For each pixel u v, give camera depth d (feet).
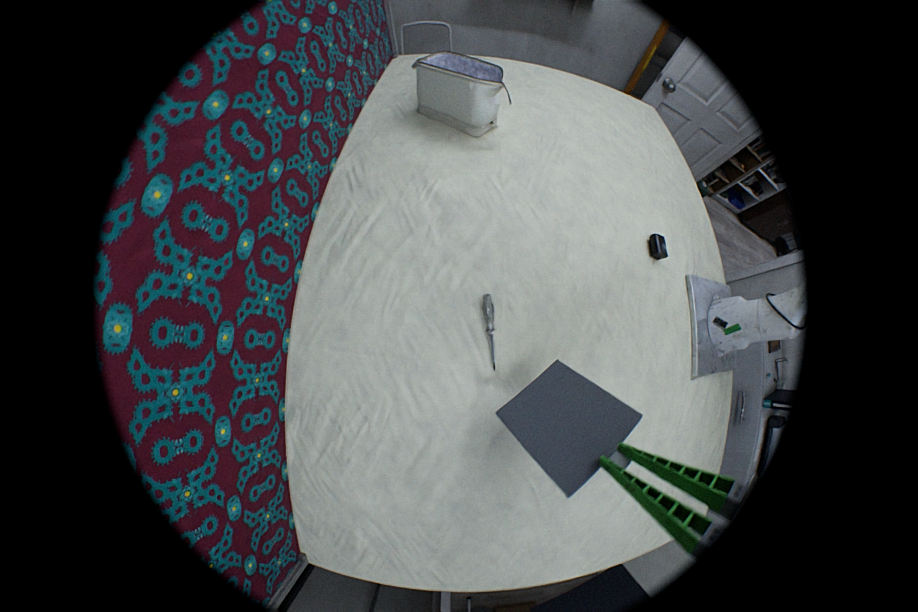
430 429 1.149
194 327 0.565
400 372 1.210
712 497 0.210
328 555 0.918
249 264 0.864
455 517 1.030
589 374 1.204
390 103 1.656
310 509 1.005
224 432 0.653
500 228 1.378
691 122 2.142
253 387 0.896
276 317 1.107
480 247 1.351
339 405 1.166
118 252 0.237
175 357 0.467
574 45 2.843
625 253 1.362
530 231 1.377
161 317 0.415
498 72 1.125
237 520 0.546
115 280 0.237
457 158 1.493
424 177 1.455
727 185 3.970
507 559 0.944
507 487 1.073
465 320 1.267
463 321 1.266
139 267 0.319
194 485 0.408
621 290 1.307
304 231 1.297
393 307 1.279
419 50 3.588
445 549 0.971
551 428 0.742
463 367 1.217
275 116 0.760
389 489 1.067
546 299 1.292
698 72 1.245
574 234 1.380
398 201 1.415
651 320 1.267
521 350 1.235
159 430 0.341
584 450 0.607
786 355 1.294
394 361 1.221
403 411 1.167
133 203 0.255
